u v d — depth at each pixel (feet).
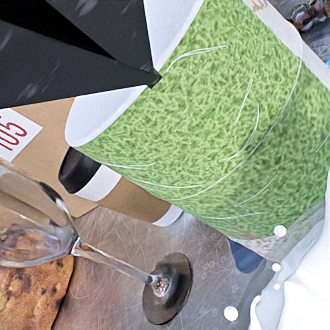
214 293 0.827
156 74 0.230
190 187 0.362
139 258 1.139
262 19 0.325
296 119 0.342
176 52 0.281
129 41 0.183
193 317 0.839
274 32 0.332
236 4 0.305
